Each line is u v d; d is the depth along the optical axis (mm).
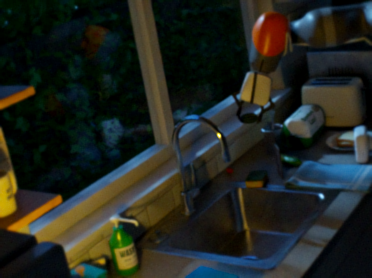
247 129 2777
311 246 1949
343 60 2945
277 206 2387
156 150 2415
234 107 2830
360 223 2305
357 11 2245
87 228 2002
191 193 2310
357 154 2439
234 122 2723
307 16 2252
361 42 3045
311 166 2485
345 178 2345
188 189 2301
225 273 1753
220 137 2115
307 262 1868
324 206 2172
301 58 3194
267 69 2271
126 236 1956
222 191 2438
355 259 2284
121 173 2256
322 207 2170
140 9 2297
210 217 2340
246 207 2463
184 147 2534
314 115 2744
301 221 2349
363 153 2433
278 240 2370
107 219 2041
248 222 2478
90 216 2083
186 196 2278
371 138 2431
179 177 2269
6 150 1719
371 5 2215
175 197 2366
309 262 1866
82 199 2096
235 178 2537
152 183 2256
